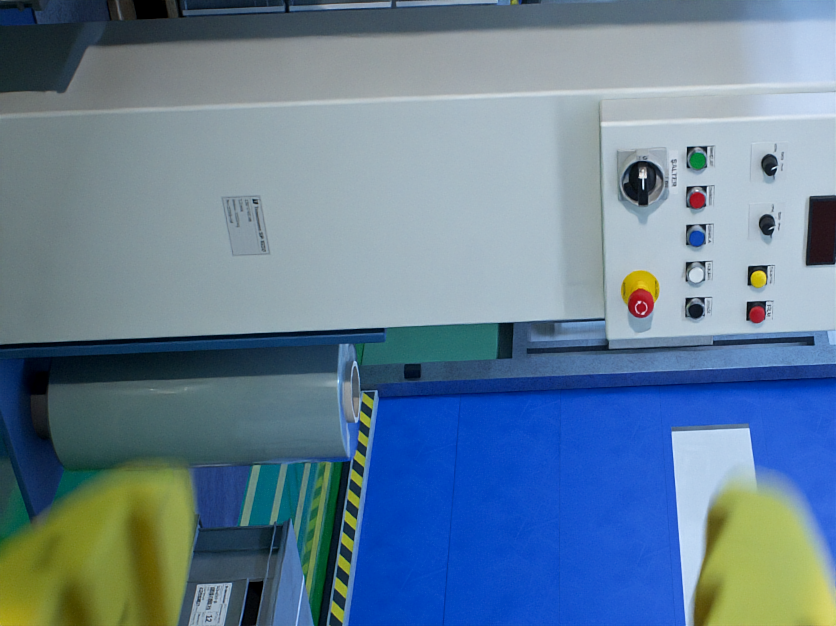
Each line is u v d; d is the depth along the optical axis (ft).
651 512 17.983
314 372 7.667
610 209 6.647
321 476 16.992
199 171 6.636
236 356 7.697
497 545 17.566
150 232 6.797
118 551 0.341
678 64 6.698
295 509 15.528
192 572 9.728
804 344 20.877
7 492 8.054
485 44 6.838
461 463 18.573
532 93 6.529
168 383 7.627
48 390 7.600
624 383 19.526
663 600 16.975
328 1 9.516
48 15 8.385
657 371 19.448
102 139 6.515
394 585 17.085
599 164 6.743
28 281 6.904
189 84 6.594
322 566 16.884
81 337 7.100
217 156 6.599
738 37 6.877
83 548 0.329
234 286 6.991
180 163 6.607
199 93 6.537
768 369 19.539
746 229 6.749
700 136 6.466
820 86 6.589
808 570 0.334
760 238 6.776
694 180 6.589
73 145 6.522
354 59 6.745
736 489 0.368
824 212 6.698
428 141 6.624
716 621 0.315
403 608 16.835
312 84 6.586
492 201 6.818
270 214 6.784
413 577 17.174
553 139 6.657
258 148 6.590
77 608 0.321
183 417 7.632
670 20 6.997
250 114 6.493
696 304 6.927
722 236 6.763
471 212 6.844
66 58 6.774
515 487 18.265
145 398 7.612
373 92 6.532
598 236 6.959
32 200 6.664
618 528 17.792
